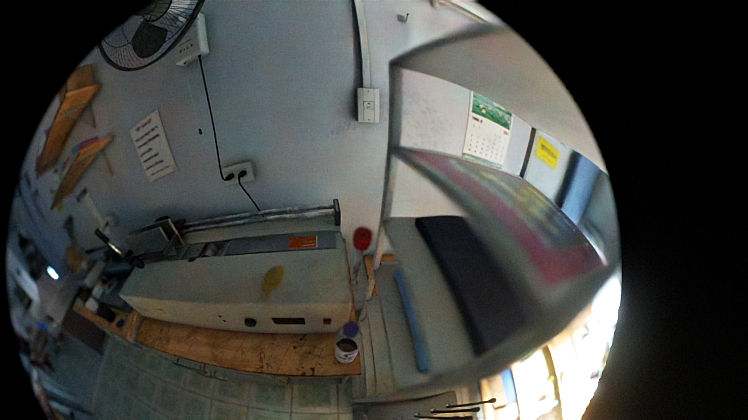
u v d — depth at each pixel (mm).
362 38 243
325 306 422
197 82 330
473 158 491
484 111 325
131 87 232
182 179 613
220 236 650
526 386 368
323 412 897
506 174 214
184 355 507
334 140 538
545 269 57
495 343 146
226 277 498
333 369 470
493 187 146
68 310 675
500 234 86
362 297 1239
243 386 1035
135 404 771
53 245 780
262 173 631
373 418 470
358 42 262
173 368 1089
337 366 475
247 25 198
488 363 83
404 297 407
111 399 705
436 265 280
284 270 497
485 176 175
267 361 500
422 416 400
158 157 511
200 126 462
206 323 549
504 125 326
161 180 597
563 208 388
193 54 218
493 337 153
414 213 738
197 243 644
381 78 354
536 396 288
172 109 381
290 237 594
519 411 382
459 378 115
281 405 943
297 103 441
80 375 707
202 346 535
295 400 965
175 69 260
